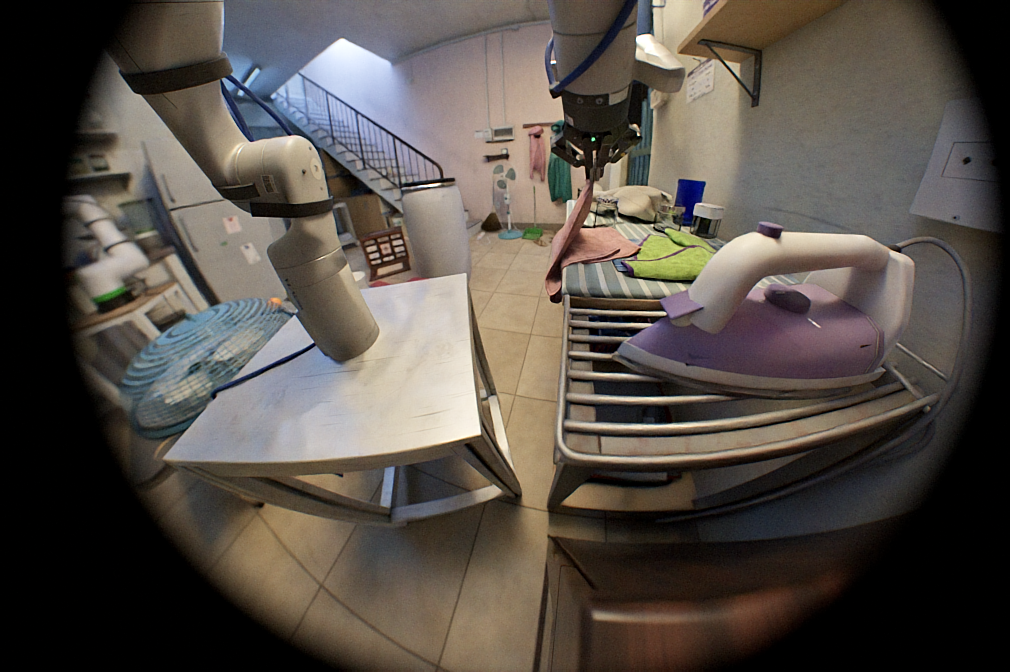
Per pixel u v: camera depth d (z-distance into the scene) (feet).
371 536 0.835
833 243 0.252
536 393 2.573
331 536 0.723
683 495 0.912
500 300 4.832
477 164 9.705
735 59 0.897
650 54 0.404
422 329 0.978
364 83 8.725
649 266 0.849
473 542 0.960
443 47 7.502
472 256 7.432
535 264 6.682
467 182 10.185
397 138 7.084
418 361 0.780
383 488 1.074
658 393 1.706
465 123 8.957
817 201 0.592
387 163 9.761
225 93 0.283
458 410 0.589
